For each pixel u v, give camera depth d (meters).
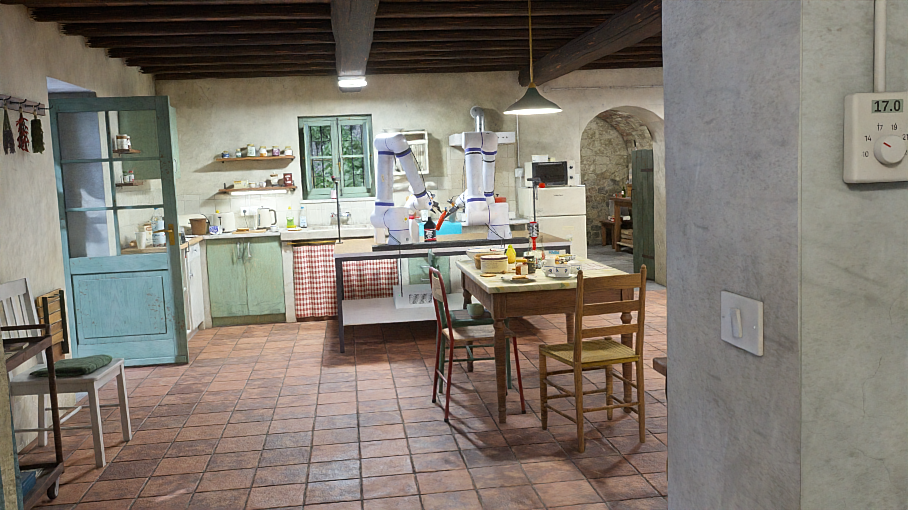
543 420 4.225
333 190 8.114
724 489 1.305
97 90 5.935
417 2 4.978
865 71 1.038
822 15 1.023
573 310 4.360
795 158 1.045
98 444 3.943
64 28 5.186
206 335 7.188
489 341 6.454
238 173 7.980
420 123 8.165
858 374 1.077
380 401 4.891
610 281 3.801
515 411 4.579
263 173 8.010
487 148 6.410
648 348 5.987
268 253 7.527
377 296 7.681
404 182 8.193
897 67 1.043
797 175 1.043
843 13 1.027
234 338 7.006
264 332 7.216
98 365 4.045
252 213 7.982
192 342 6.905
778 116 1.082
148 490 3.631
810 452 1.080
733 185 1.224
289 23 5.368
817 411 1.075
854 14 1.029
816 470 1.084
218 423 4.586
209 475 3.784
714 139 1.280
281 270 7.558
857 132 1.017
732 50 1.205
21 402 4.300
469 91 8.197
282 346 6.591
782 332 1.103
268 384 5.402
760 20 1.118
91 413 3.927
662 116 8.490
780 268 1.097
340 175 8.251
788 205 1.068
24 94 4.567
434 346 6.356
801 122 1.035
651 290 8.673
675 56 1.406
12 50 4.430
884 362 1.080
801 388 1.072
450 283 7.798
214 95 7.876
